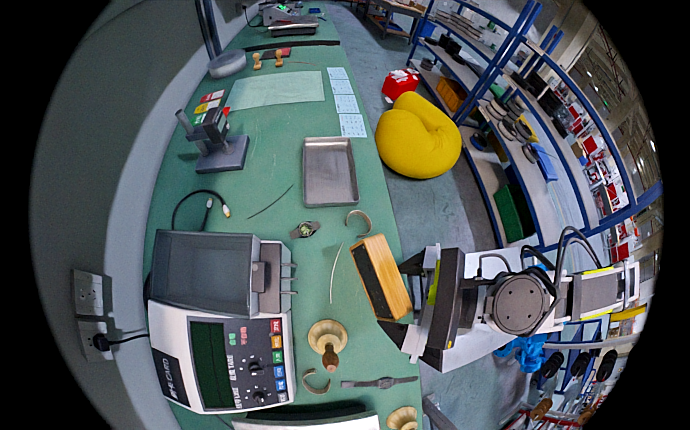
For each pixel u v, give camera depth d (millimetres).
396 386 320
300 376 310
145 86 276
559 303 127
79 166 105
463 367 1035
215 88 574
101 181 187
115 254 229
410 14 2161
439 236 1401
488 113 1278
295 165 482
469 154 1627
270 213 429
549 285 117
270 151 488
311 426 206
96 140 147
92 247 151
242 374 211
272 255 286
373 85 1989
